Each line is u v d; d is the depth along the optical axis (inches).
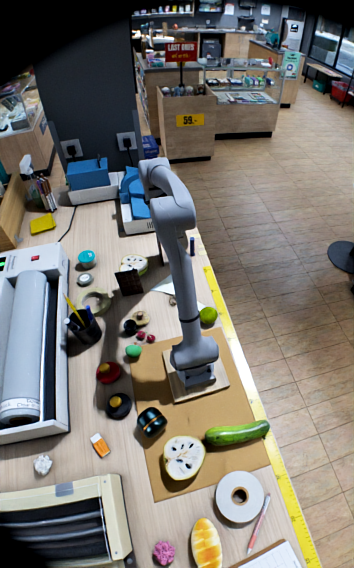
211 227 98.81
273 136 147.89
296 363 70.59
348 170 131.91
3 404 22.44
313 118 171.37
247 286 84.18
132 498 23.42
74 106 40.96
